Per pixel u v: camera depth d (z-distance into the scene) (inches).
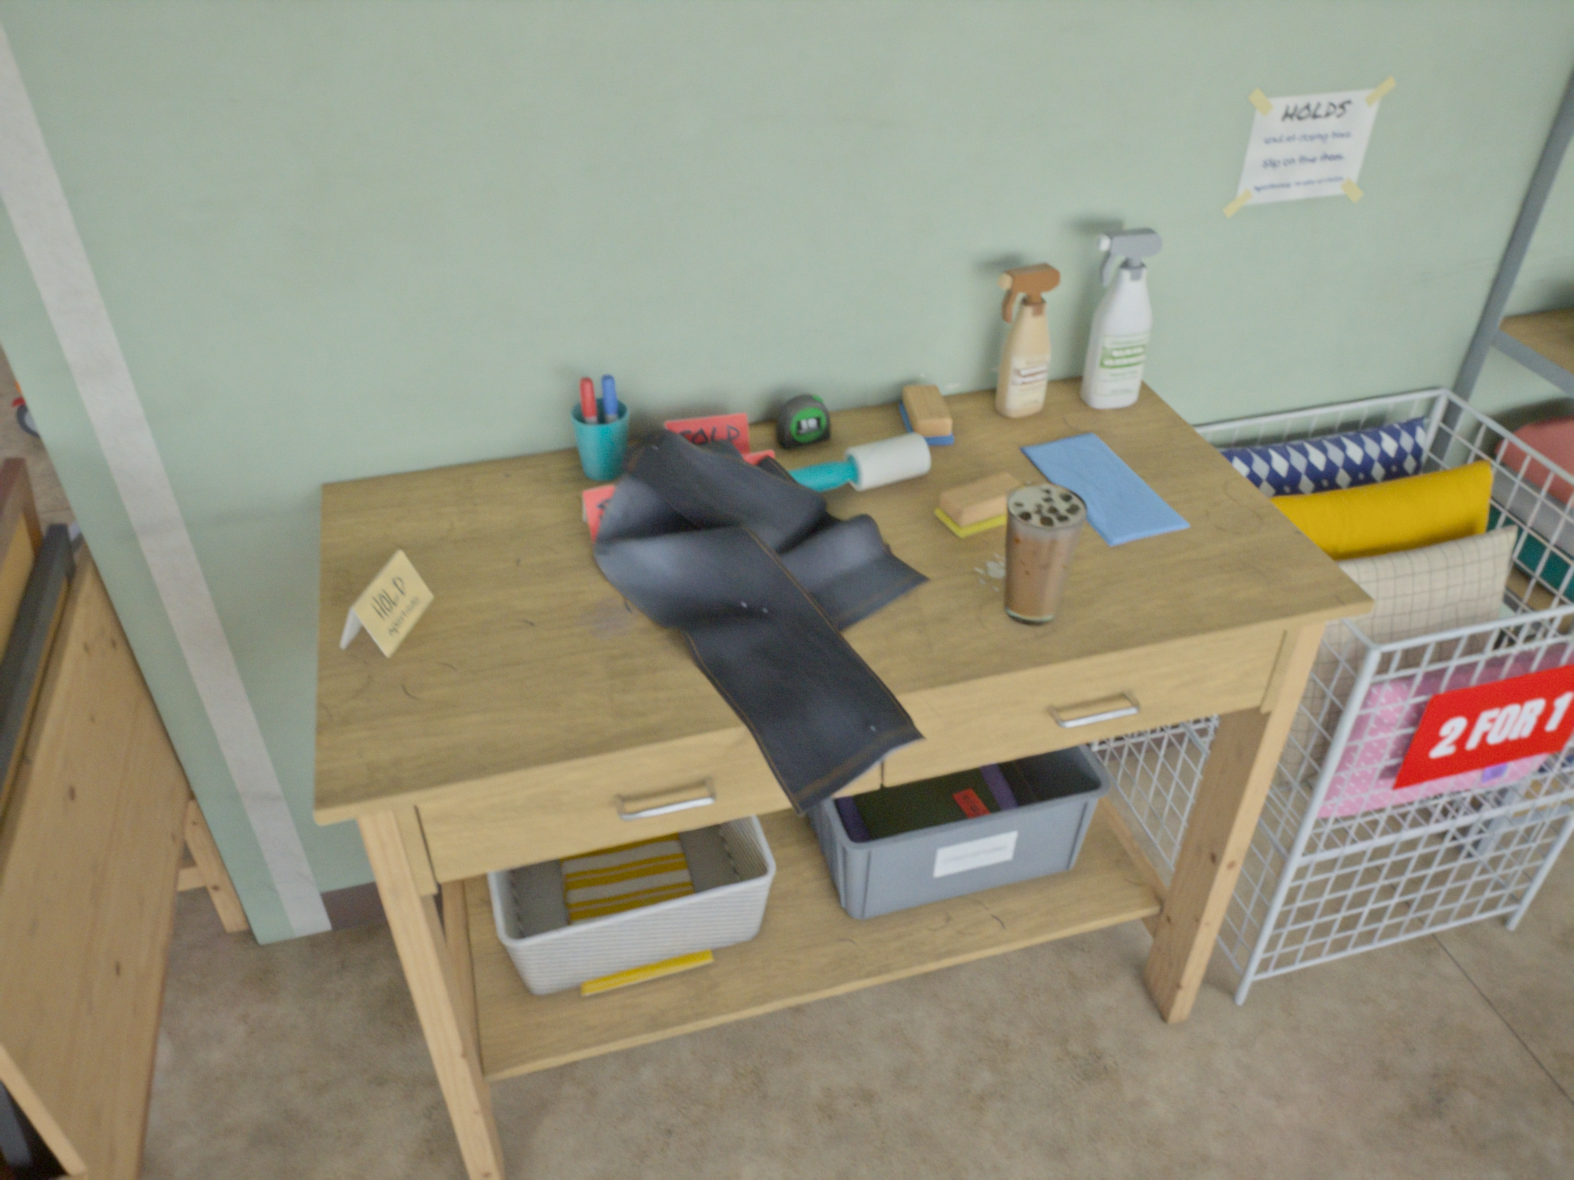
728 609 56.33
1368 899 87.17
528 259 60.64
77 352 57.27
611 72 56.52
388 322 60.55
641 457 59.94
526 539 60.75
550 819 52.22
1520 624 102.86
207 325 58.20
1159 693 58.70
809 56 58.60
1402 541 74.62
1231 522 62.19
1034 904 77.11
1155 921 78.38
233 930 84.43
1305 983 81.75
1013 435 68.77
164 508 63.06
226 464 62.58
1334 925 85.41
